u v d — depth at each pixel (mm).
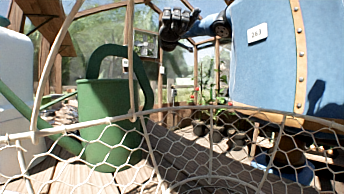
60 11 445
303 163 240
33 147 145
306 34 165
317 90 154
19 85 133
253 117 286
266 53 251
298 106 179
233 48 405
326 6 119
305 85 171
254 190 128
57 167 157
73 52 1176
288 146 262
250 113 292
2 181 80
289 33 195
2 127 96
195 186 151
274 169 278
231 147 1616
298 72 183
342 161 564
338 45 118
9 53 111
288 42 199
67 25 54
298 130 181
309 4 146
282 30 208
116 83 175
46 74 56
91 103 162
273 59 233
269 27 237
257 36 271
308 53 166
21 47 130
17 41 121
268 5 228
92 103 162
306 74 170
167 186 153
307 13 155
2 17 108
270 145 1157
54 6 395
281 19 206
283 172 254
